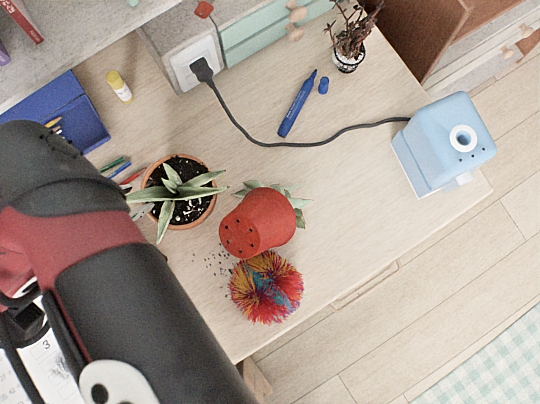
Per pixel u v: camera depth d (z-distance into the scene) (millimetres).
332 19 897
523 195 1580
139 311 292
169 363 284
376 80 878
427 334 1520
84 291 291
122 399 274
